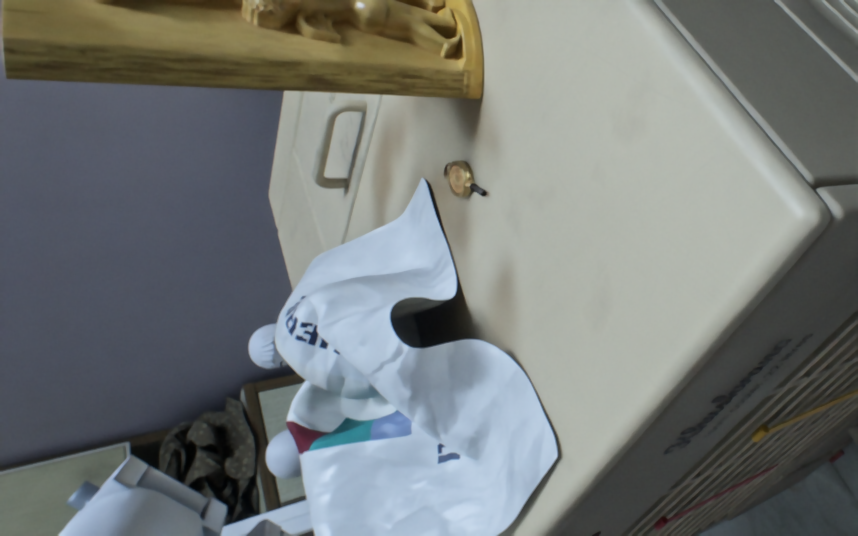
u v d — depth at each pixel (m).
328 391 0.406
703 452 0.357
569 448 0.289
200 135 0.800
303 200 0.632
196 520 0.079
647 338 0.244
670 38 0.230
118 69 0.240
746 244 0.204
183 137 0.791
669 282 0.233
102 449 1.113
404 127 0.420
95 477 1.082
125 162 0.778
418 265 0.399
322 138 0.478
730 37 0.253
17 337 0.887
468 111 0.348
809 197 0.191
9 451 1.041
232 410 1.192
